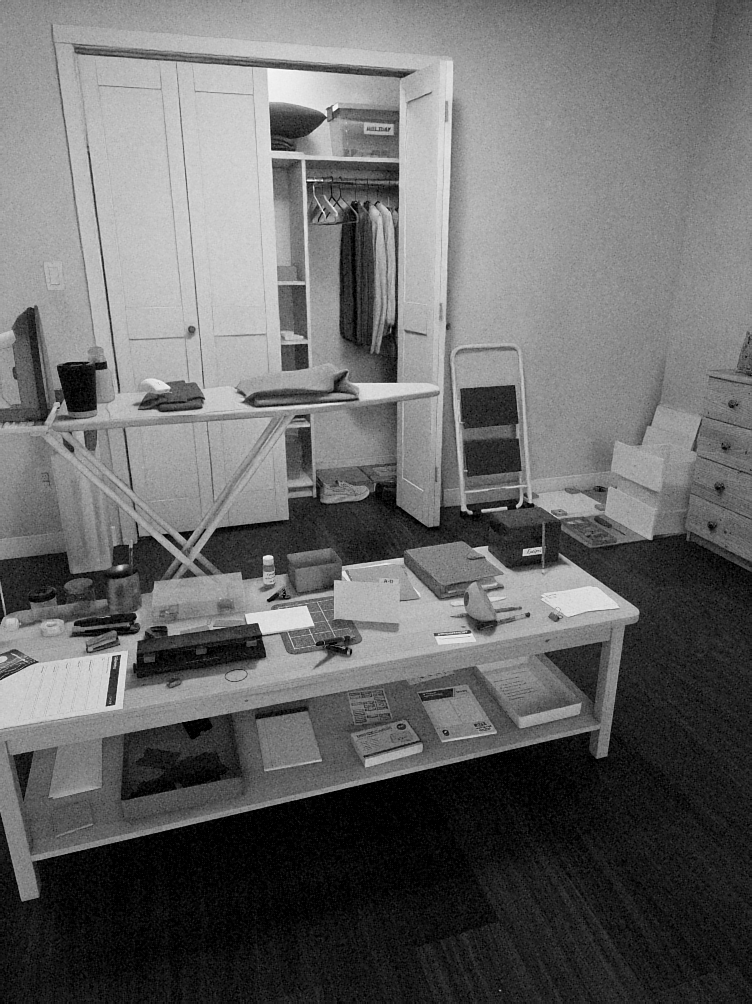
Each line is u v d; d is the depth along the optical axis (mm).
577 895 1470
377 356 4084
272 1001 1265
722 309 3441
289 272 3511
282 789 1599
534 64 3119
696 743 1922
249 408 1827
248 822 1662
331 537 3320
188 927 1404
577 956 1343
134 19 2616
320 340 3950
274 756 1695
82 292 2859
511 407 3536
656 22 3227
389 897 1467
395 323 3585
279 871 1530
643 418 3934
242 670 1474
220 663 1491
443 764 1693
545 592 1805
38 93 2599
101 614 1704
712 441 3021
